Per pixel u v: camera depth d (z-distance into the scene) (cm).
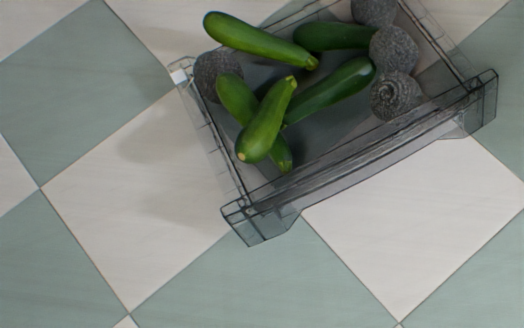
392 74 82.0
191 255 85.7
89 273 86.0
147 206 89.3
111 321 83.0
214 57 88.5
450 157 88.0
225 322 81.5
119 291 84.6
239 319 81.5
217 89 85.2
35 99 98.6
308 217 86.3
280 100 83.2
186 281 84.2
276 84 85.0
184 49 99.9
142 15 103.5
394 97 81.0
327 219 86.0
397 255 83.0
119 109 96.4
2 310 85.0
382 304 80.6
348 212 86.1
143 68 99.2
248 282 83.4
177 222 87.9
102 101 97.3
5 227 90.0
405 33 86.9
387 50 85.0
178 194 89.6
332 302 81.3
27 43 103.4
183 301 83.1
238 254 85.1
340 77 86.7
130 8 104.3
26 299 85.3
